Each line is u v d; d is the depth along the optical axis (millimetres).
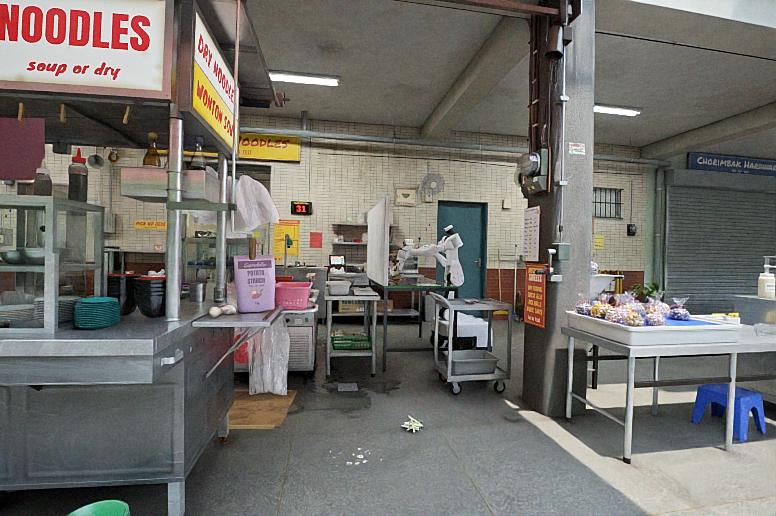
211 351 1731
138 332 1205
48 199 1147
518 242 6708
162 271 5560
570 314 2431
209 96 1593
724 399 2313
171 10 1334
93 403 1346
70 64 1284
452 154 6484
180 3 1404
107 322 1236
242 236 2311
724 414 2598
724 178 7180
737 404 2247
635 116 5373
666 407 2721
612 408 2696
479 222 6697
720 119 5570
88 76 1295
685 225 7269
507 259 6677
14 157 1336
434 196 6236
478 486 1753
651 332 1971
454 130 6476
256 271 1666
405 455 2018
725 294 7459
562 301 2543
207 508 1551
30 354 1048
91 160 5372
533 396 2682
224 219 2051
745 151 7138
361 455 2008
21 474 1309
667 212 7165
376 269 3856
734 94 4709
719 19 2761
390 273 5785
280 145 5921
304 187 6079
